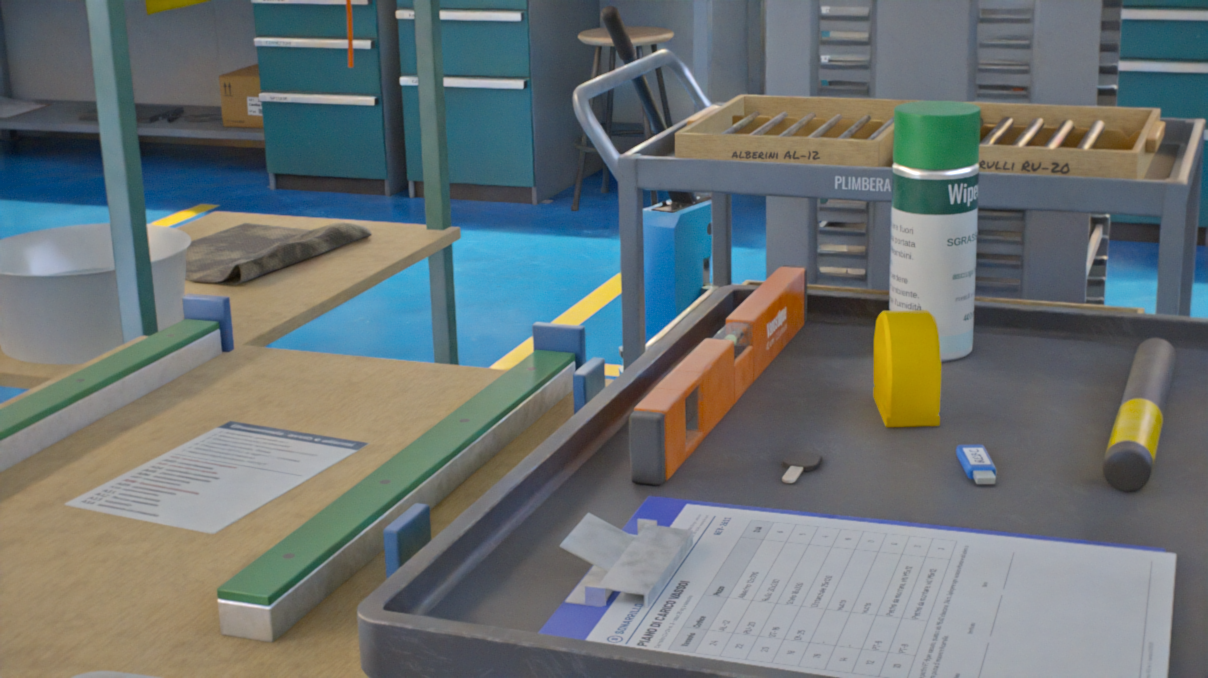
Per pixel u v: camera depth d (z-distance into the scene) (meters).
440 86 2.685
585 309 5.004
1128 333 1.445
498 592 1.026
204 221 2.839
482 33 6.156
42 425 1.526
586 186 6.566
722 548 1.067
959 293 1.397
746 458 1.221
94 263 2.326
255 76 6.839
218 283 2.464
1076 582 1.009
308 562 1.206
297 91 6.730
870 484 1.169
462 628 0.934
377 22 6.299
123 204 1.979
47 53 7.711
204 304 1.778
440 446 1.414
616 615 0.985
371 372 1.712
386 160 6.448
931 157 1.363
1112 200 2.452
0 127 7.218
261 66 6.503
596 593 0.995
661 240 3.997
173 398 1.653
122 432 1.567
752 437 1.260
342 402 1.629
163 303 2.171
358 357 1.759
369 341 4.766
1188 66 5.305
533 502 1.151
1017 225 3.281
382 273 2.524
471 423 1.464
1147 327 1.438
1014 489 1.154
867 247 3.389
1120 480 1.144
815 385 1.365
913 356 1.257
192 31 7.423
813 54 3.308
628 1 6.715
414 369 1.717
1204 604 0.987
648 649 0.905
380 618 0.948
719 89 6.688
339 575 1.245
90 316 2.111
